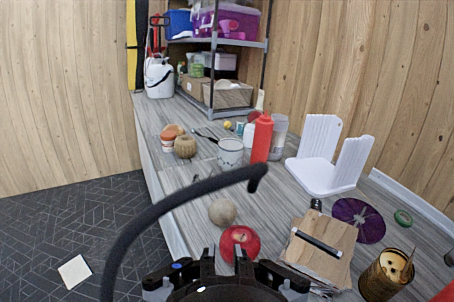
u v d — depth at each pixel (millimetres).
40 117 1333
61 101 1392
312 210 430
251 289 89
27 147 1351
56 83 1305
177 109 1146
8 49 924
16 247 961
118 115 1729
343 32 576
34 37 1029
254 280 124
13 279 739
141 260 1184
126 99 1704
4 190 1315
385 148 572
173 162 659
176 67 1695
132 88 1542
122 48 1480
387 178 567
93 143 1710
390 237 394
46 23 1037
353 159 509
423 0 320
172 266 151
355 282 304
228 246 306
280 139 643
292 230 374
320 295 281
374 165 619
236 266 182
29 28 967
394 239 387
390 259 273
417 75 425
